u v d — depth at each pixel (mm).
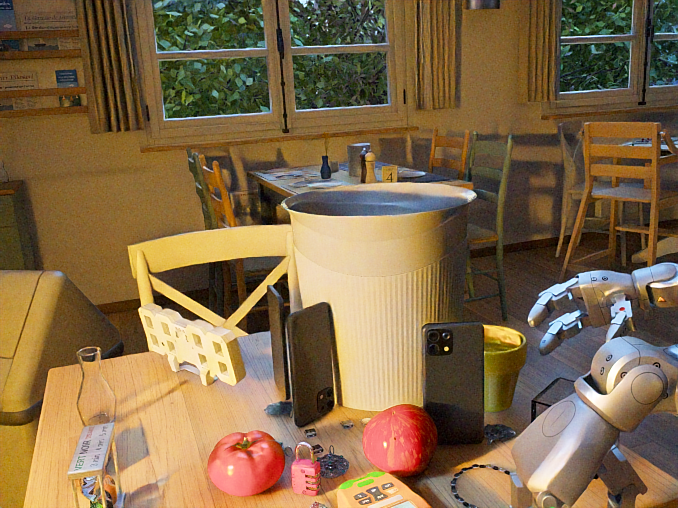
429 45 3884
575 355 2863
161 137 3653
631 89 4643
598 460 531
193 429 910
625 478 557
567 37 4389
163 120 3652
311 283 925
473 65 4197
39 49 3327
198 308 1549
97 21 3397
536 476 538
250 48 3742
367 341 900
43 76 3395
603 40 4481
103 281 3728
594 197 3472
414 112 4132
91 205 3620
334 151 4014
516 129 4401
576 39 4410
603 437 534
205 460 832
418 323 896
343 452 832
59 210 3571
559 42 4371
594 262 4235
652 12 4563
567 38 4385
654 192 3209
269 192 3552
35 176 3496
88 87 3370
